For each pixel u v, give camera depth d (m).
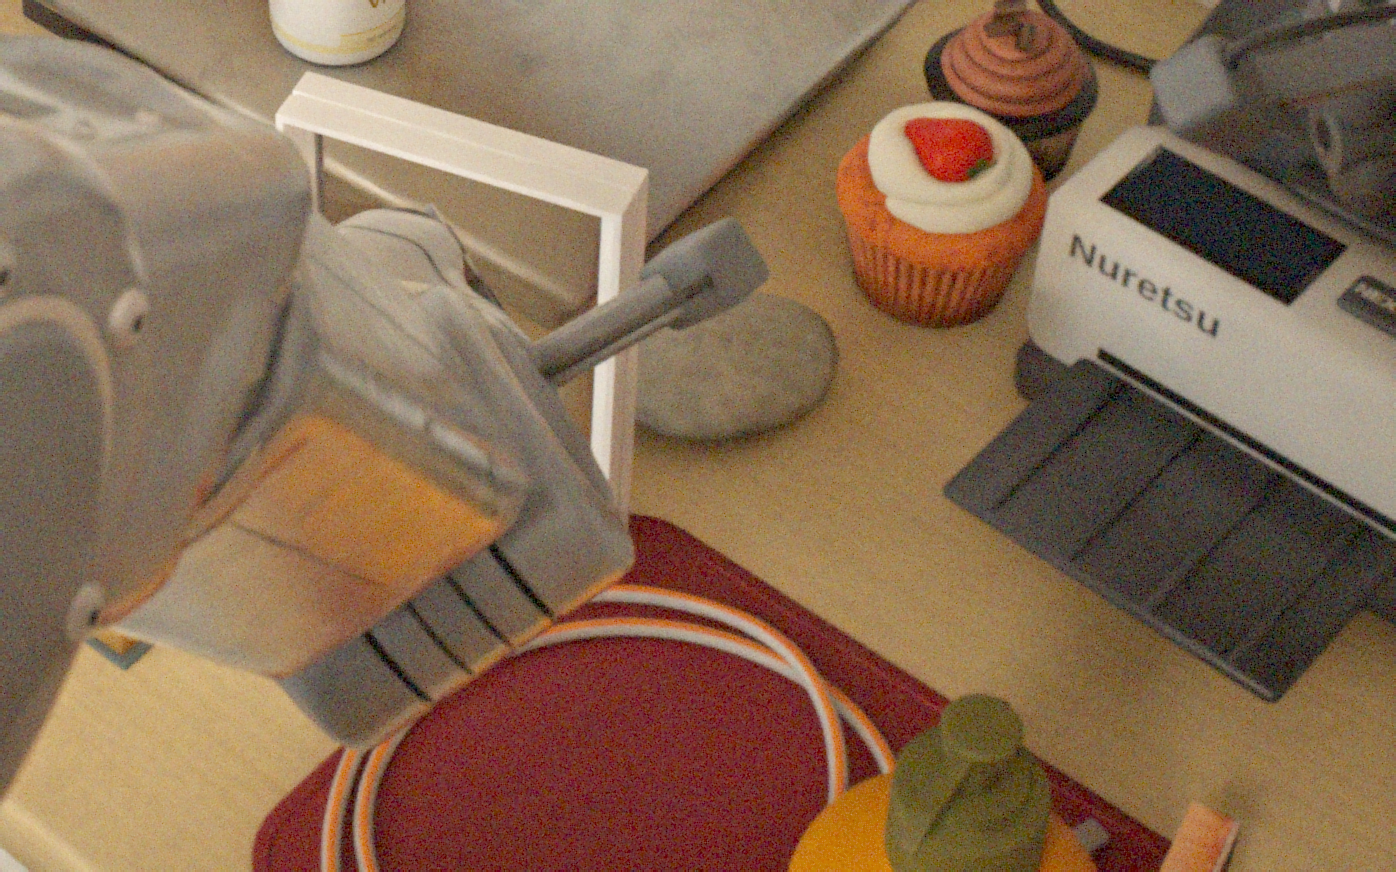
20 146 0.303
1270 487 1.001
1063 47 1.156
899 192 1.090
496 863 0.950
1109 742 0.982
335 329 0.434
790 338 1.081
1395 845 0.950
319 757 0.983
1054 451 1.015
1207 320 0.999
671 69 1.174
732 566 1.038
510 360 0.597
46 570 0.322
